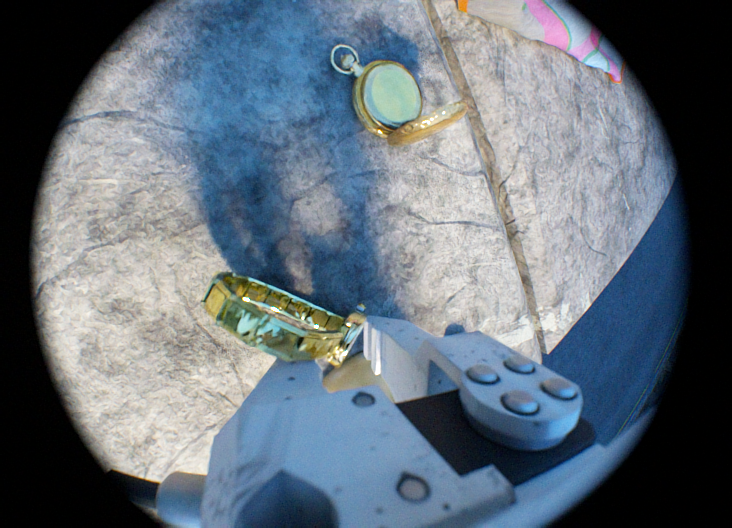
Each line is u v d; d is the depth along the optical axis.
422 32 0.131
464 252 0.161
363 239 0.134
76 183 0.085
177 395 0.110
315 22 0.110
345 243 0.131
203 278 0.108
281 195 0.116
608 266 0.237
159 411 0.107
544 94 0.172
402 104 0.122
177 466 0.113
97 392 0.096
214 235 0.108
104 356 0.096
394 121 0.121
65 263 0.086
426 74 0.135
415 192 0.142
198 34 0.093
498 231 0.170
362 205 0.131
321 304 0.130
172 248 0.102
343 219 0.129
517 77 0.160
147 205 0.096
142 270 0.098
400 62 0.129
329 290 0.131
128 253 0.096
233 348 0.117
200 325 0.110
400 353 0.091
